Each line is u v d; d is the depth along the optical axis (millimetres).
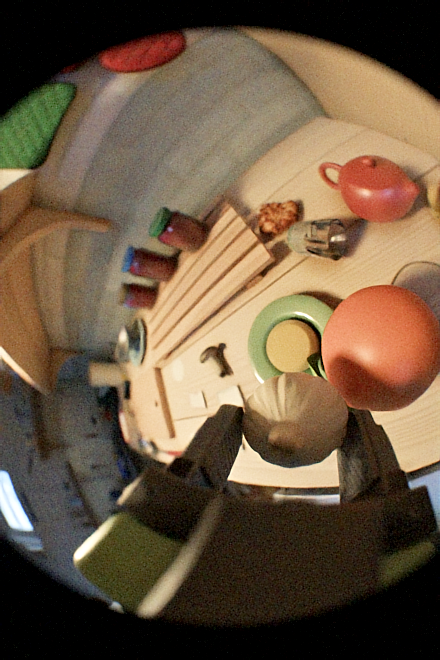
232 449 80
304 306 186
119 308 636
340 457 68
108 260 420
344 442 70
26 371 309
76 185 196
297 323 186
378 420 126
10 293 195
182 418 381
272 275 241
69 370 1001
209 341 326
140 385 540
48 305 443
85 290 477
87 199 239
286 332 191
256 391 90
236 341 279
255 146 242
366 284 151
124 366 810
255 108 148
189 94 100
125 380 698
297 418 66
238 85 90
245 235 245
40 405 838
